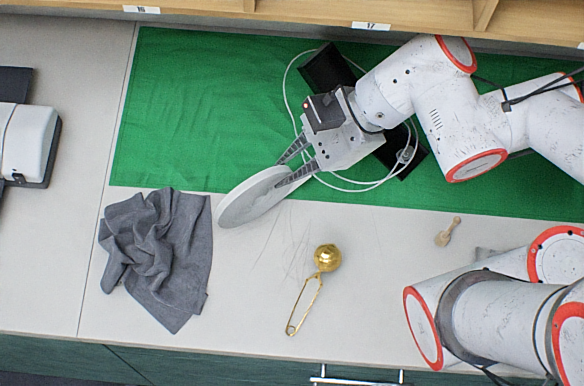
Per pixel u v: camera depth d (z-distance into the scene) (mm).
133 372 1586
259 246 1137
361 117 927
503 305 711
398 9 768
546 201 1171
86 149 1198
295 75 1256
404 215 1159
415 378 1317
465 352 836
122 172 1181
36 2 773
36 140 1114
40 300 1099
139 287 1106
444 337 845
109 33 1287
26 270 1117
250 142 1205
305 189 1174
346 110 910
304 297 1106
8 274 1114
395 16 764
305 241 1141
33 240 1136
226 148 1200
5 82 1205
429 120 844
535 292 671
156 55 1269
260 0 770
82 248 1132
